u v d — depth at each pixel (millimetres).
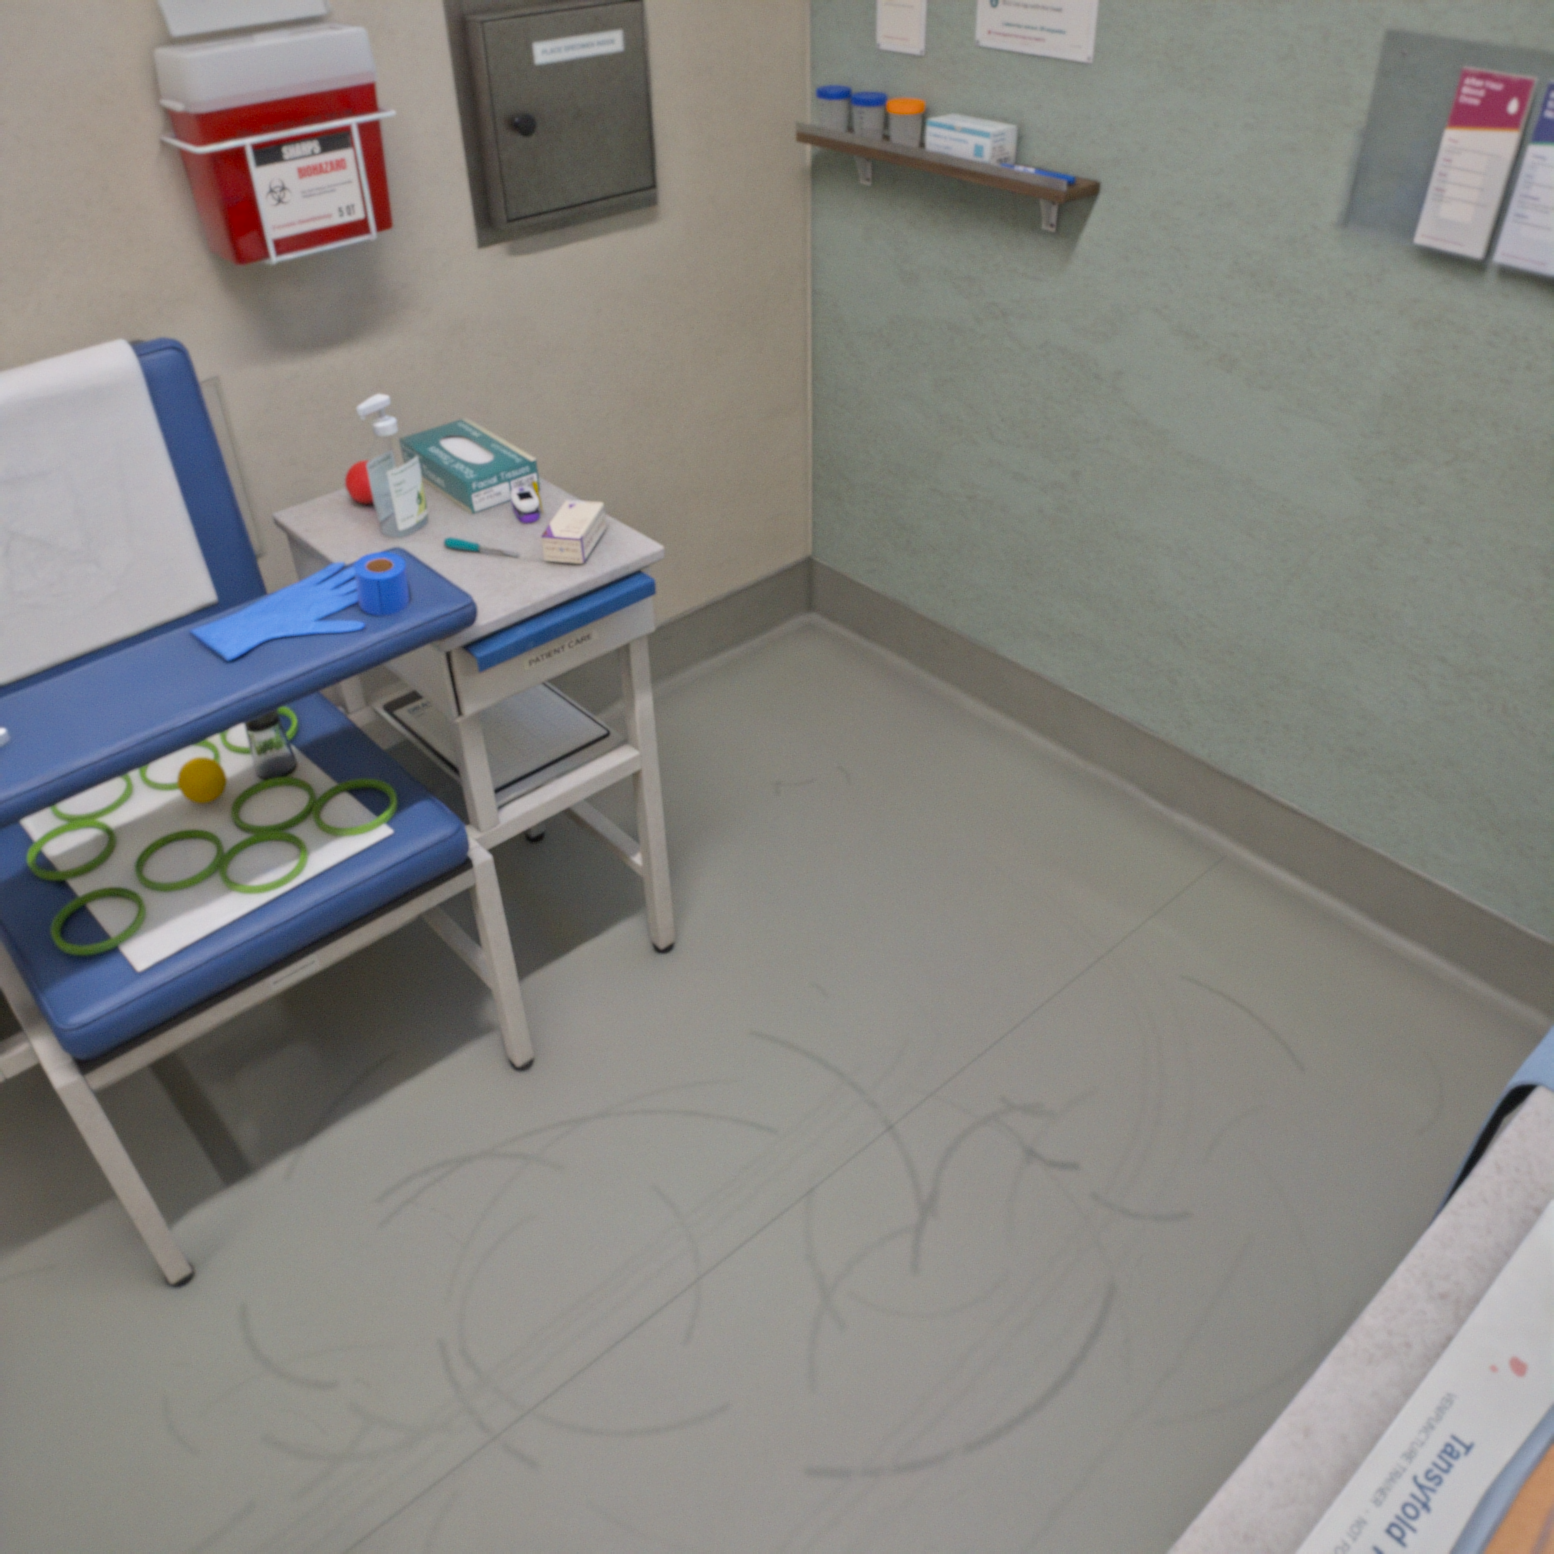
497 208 2071
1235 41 1777
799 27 2332
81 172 1670
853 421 2720
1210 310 1994
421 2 1865
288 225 1765
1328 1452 721
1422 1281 803
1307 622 2106
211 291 1859
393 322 2074
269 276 1906
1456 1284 800
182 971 1505
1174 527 2225
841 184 2454
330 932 1629
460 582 1689
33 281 1692
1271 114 1786
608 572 1710
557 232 2199
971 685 2797
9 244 1652
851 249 2510
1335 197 1770
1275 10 1716
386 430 1709
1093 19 1919
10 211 1635
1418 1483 686
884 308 2513
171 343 1677
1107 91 1959
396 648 1496
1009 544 2537
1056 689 2608
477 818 1802
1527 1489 587
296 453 2065
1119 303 2112
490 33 1912
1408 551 1919
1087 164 2042
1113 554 2352
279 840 1672
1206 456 2115
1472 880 2074
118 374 1619
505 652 1626
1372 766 2128
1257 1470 715
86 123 1647
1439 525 1865
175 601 1787
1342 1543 663
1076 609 2478
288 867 1630
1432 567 1901
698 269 2436
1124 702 2488
